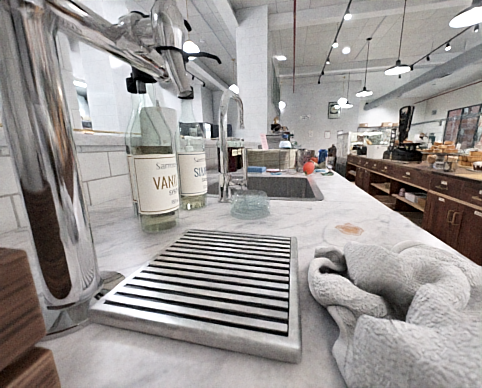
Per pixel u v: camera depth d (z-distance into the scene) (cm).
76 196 18.6
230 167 114.5
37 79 15.7
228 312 17.6
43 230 17.3
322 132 897.9
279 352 14.7
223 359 15.2
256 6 376.7
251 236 31.8
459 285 14.5
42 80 16.0
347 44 528.4
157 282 21.7
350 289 17.0
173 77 21.1
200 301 18.7
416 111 1187.9
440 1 338.3
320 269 23.1
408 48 556.2
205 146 126.8
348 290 17.0
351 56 602.1
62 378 14.1
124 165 66.1
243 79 407.2
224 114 53.0
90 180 55.1
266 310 17.6
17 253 9.5
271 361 15.0
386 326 11.7
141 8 374.9
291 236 32.1
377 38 500.3
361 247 20.7
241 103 69.3
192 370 14.5
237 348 15.4
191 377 14.0
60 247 18.0
